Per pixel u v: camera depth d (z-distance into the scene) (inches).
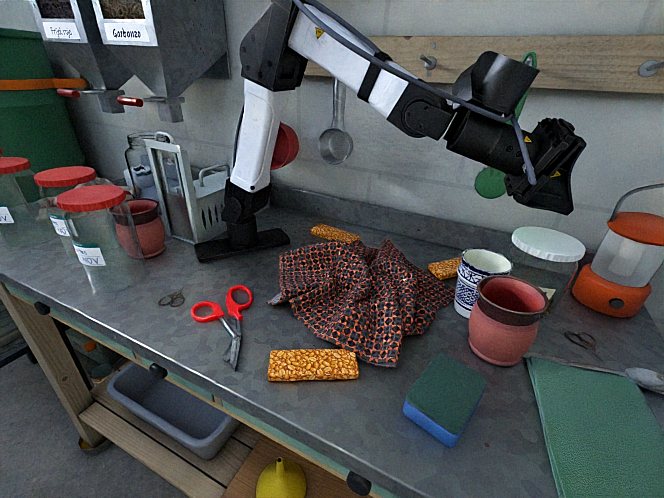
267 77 19.14
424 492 12.73
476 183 23.90
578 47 20.42
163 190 28.09
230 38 31.57
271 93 20.17
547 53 21.16
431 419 14.25
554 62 21.19
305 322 20.43
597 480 13.02
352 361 17.35
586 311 22.65
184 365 17.48
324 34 17.60
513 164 17.13
